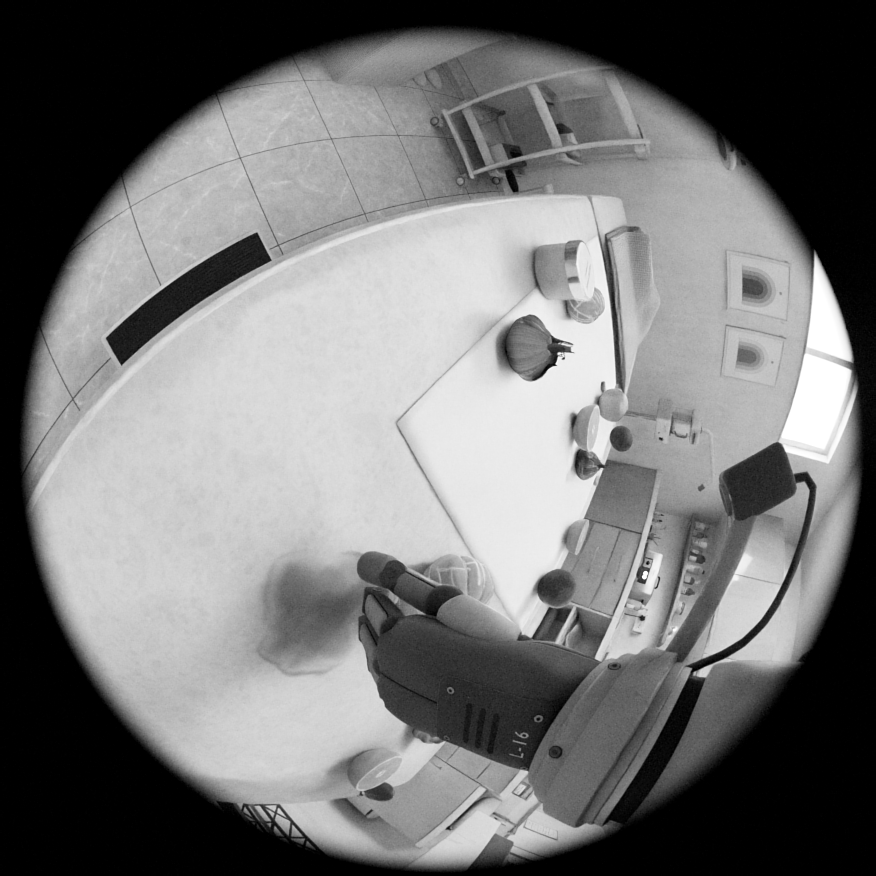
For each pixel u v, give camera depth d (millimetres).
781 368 895
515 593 402
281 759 136
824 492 884
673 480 1936
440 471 221
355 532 174
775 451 51
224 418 108
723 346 1130
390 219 154
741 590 1178
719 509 1744
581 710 53
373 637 125
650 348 1479
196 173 363
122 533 74
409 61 434
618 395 513
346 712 188
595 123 733
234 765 101
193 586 101
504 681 75
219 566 112
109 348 279
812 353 701
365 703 205
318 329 133
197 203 411
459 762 1025
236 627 119
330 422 150
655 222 970
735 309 944
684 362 1373
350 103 560
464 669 83
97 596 59
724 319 1037
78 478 57
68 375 284
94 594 58
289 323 122
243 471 118
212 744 93
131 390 75
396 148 775
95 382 352
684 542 1915
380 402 171
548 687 68
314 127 531
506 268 243
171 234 397
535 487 368
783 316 732
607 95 558
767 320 832
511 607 406
